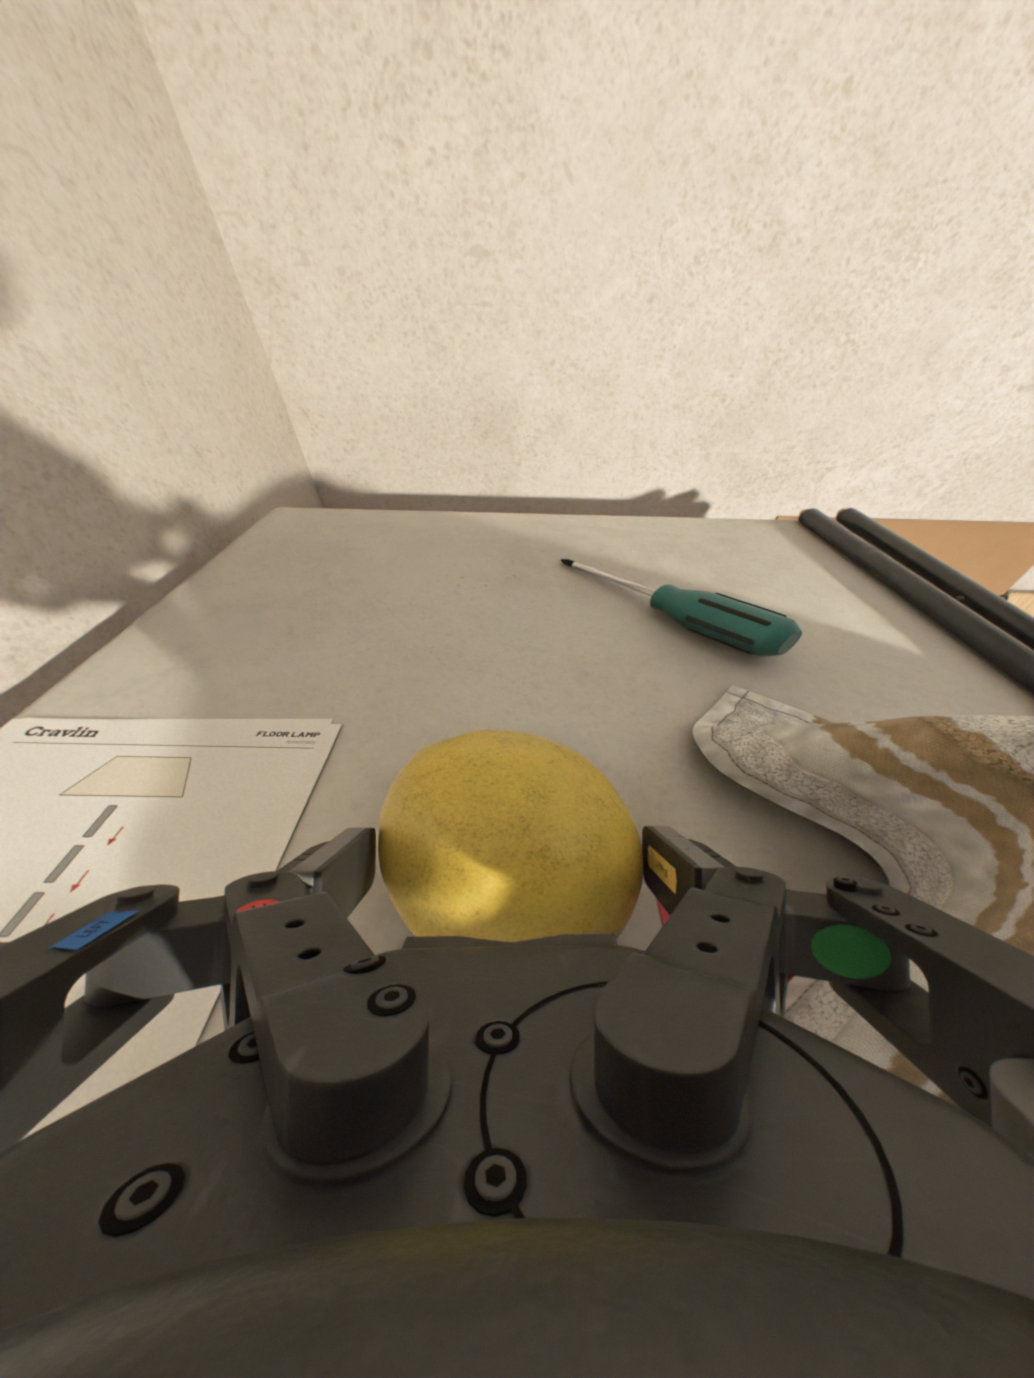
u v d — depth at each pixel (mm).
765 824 180
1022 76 338
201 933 75
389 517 429
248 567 340
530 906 99
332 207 391
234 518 433
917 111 351
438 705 228
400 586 324
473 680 244
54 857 159
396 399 519
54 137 259
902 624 305
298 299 443
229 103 345
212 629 274
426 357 485
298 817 175
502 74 335
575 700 234
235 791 183
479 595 317
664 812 183
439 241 410
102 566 295
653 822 179
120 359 305
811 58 331
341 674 245
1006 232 408
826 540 410
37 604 255
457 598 313
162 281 340
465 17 316
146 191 324
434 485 607
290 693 232
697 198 389
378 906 151
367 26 318
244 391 445
